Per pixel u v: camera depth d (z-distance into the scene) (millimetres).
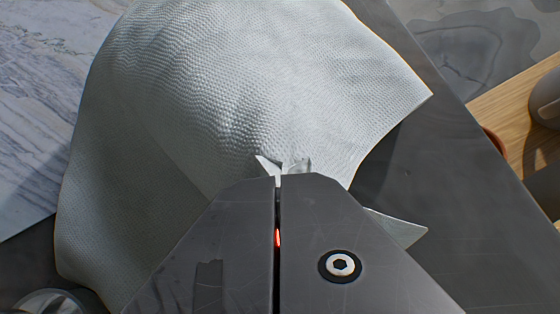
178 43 153
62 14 257
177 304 63
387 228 142
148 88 160
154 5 180
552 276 197
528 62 1130
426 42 1172
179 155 148
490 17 1174
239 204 87
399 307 57
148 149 226
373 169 218
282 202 85
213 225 81
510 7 1177
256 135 115
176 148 148
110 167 221
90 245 197
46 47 252
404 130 221
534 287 196
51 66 248
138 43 174
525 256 200
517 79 774
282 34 169
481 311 196
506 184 209
